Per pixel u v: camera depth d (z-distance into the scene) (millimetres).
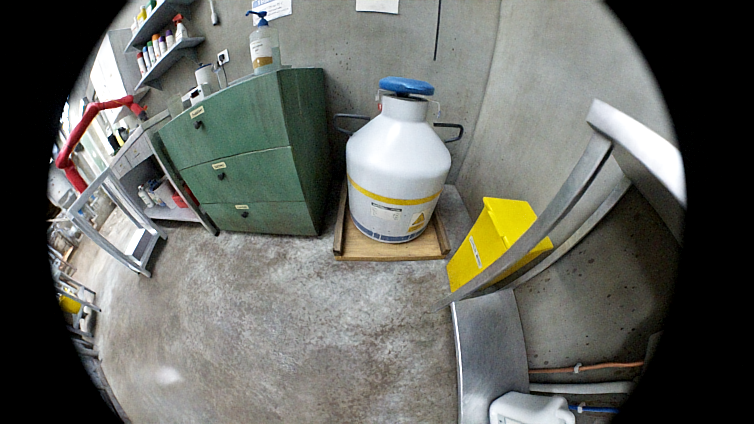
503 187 693
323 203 980
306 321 622
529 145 466
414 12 387
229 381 335
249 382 366
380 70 676
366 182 600
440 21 404
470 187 1032
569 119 222
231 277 711
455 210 1085
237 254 812
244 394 315
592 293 150
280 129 432
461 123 877
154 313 378
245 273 741
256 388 356
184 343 366
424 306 678
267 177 571
